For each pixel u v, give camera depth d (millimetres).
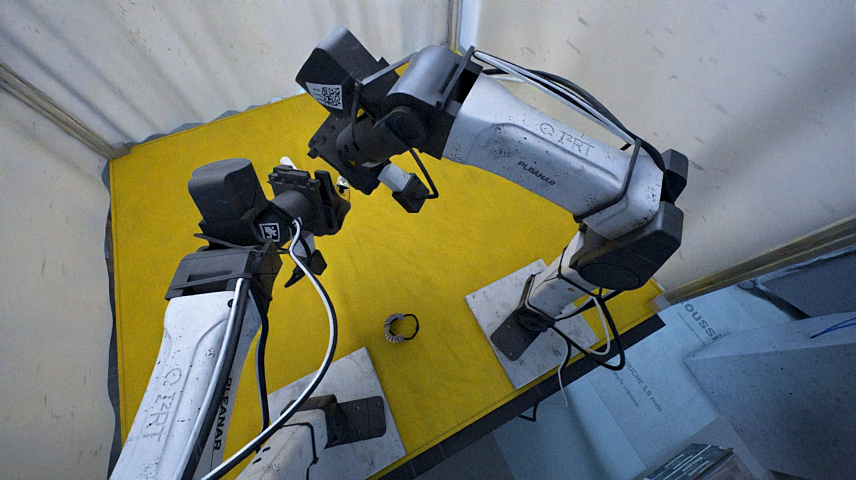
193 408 223
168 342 251
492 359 647
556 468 1223
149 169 869
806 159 422
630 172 244
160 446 207
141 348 657
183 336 252
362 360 632
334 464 554
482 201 821
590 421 1294
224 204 307
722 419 1303
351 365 627
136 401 613
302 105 982
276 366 641
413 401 613
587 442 1261
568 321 666
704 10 460
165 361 242
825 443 988
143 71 794
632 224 254
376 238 773
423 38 1054
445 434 588
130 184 846
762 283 1461
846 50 352
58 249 642
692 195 580
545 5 714
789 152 437
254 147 905
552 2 692
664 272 694
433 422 597
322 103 296
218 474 200
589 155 248
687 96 515
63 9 643
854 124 373
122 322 681
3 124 637
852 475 952
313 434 414
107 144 862
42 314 557
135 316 687
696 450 1184
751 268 504
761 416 1154
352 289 714
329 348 281
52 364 546
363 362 630
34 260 585
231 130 935
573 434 1273
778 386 1057
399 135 269
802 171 429
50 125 752
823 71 373
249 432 590
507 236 775
